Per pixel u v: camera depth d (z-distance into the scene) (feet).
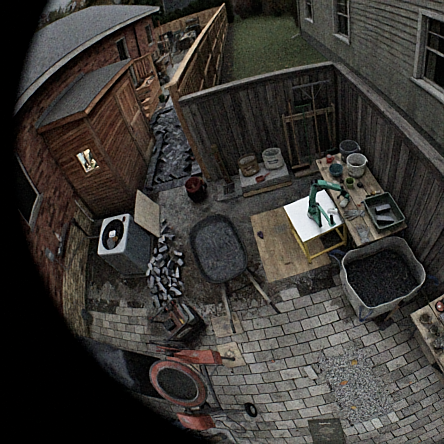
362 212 9.306
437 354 5.161
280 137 14.082
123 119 12.304
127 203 11.813
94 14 13.938
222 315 8.046
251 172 13.300
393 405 4.783
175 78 10.662
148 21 26.006
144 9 22.956
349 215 9.234
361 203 9.708
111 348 3.071
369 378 5.994
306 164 14.669
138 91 21.337
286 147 14.671
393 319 8.070
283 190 13.743
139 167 13.773
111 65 12.188
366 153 11.506
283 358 6.781
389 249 9.956
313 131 14.676
